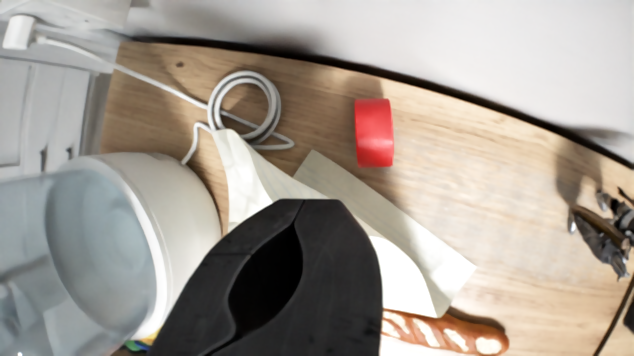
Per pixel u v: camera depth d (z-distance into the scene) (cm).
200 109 32.3
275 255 11.8
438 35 17.5
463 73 23.8
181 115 32.8
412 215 30.0
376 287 8.6
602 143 25.9
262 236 11.4
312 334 7.5
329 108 30.0
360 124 23.9
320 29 22.9
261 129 29.4
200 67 31.7
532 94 21.8
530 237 28.0
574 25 9.3
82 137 128.5
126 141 34.6
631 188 24.6
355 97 29.5
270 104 29.7
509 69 18.5
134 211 21.7
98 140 128.7
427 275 30.1
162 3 21.2
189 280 9.4
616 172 24.9
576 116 21.8
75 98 112.8
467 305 30.1
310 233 11.4
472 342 27.9
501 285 29.2
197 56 31.6
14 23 11.9
